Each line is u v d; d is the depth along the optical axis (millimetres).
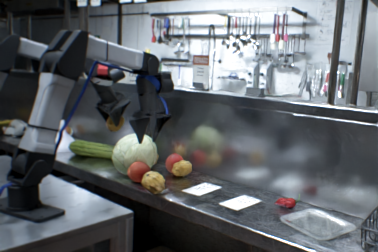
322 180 1090
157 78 1111
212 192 1148
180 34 5022
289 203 1046
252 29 4396
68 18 1820
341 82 3555
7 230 726
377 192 1000
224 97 1272
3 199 864
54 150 845
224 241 1321
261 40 4292
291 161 1144
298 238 855
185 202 1034
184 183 1219
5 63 1066
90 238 798
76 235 769
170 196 1075
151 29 5394
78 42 846
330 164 1071
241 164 1256
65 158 1415
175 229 1463
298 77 4106
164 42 4797
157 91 1129
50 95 825
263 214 993
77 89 1786
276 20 4201
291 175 1149
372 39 2804
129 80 1577
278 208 1051
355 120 1017
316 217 1005
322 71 3697
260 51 4360
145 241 1550
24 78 2081
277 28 3912
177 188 1158
